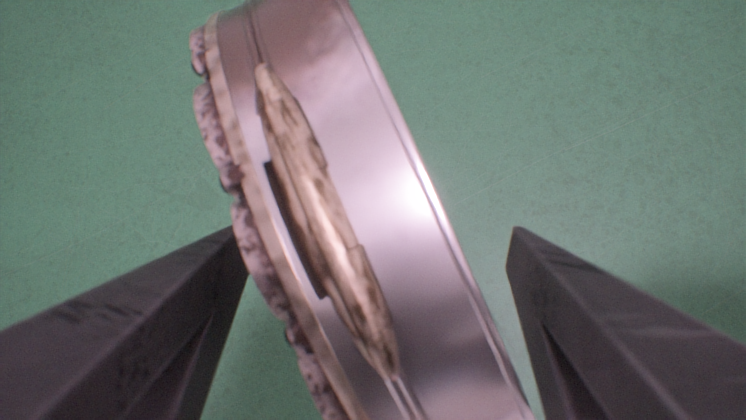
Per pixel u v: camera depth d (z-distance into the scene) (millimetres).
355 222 77
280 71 84
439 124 252
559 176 241
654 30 254
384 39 265
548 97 250
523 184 241
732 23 251
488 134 249
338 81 80
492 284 232
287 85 82
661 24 254
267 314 238
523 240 92
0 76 281
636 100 246
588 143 243
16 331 61
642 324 64
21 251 256
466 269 75
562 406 77
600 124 245
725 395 52
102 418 58
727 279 224
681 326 64
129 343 63
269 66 84
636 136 242
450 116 252
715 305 222
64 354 58
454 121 252
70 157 265
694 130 240
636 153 240
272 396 229
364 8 270
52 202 260
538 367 87
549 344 83
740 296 222
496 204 240
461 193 243
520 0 264
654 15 255
